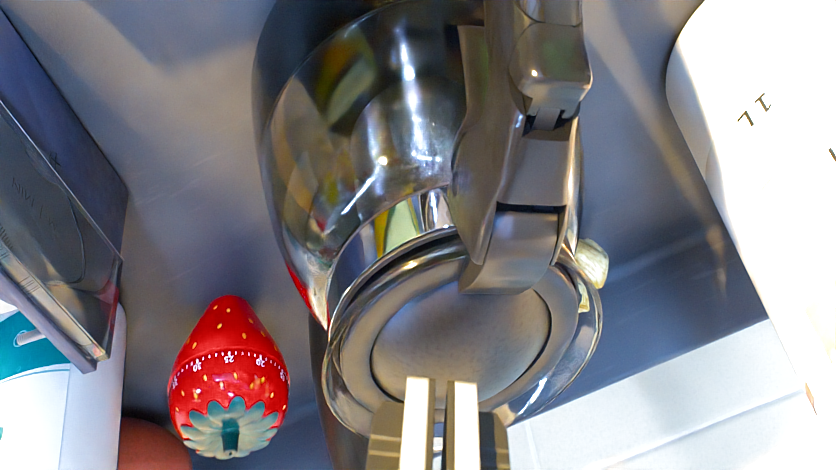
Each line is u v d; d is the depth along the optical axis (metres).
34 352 0.354
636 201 0.424
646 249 0.454
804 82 0.293
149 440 0.444
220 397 0.363
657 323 0.437
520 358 0.250
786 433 0.569
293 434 0.493
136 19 0.298
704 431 0.593
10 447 0.330
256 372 0.370
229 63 0.318
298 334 0.446
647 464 0.596
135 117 0.327
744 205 0.304
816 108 0.286
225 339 0.374
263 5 0.304
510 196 0.200
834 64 0.292
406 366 0.243
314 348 0.409
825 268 0.266
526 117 0.200
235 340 0.374
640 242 0.449
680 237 0.452
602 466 0.610
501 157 0.199
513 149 0.196
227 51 0.314
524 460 0.634
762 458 0.567
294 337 0.447
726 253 0.442
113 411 0.360
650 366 0.429
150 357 0.435
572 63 0.189
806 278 0.272
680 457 0.589
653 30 0.348
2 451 0.330
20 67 0.287
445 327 0.234
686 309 0.435
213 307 0.402
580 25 0.195
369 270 0.230
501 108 0.199
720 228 0.449
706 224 0.449
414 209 0.231
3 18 0.283
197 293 0.407
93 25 0.296
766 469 0.563
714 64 0.325
